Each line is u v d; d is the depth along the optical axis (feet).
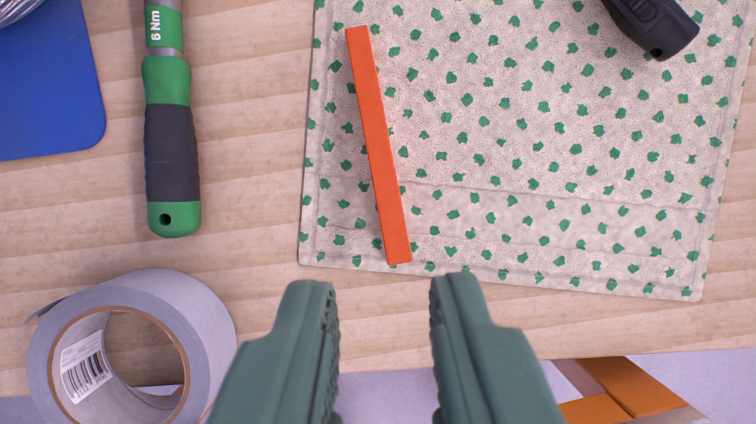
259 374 0.218
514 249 0.903
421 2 0.843
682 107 0.868
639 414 0.875
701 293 0.915
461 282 0.295
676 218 0.895
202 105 0.874
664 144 0.877
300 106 0.874
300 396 0.207
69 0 0.841
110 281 0.810
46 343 0.781
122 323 0.929
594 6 0.845
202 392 0.792
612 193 0.889
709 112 0.869
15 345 0.935
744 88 0.871
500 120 0.871
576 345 0.936
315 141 0.875
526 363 0.216
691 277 0.910
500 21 0.848
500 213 0.894
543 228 0.898
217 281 0.918
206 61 0.863
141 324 0.929
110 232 0.905
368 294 0.922
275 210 0.900
